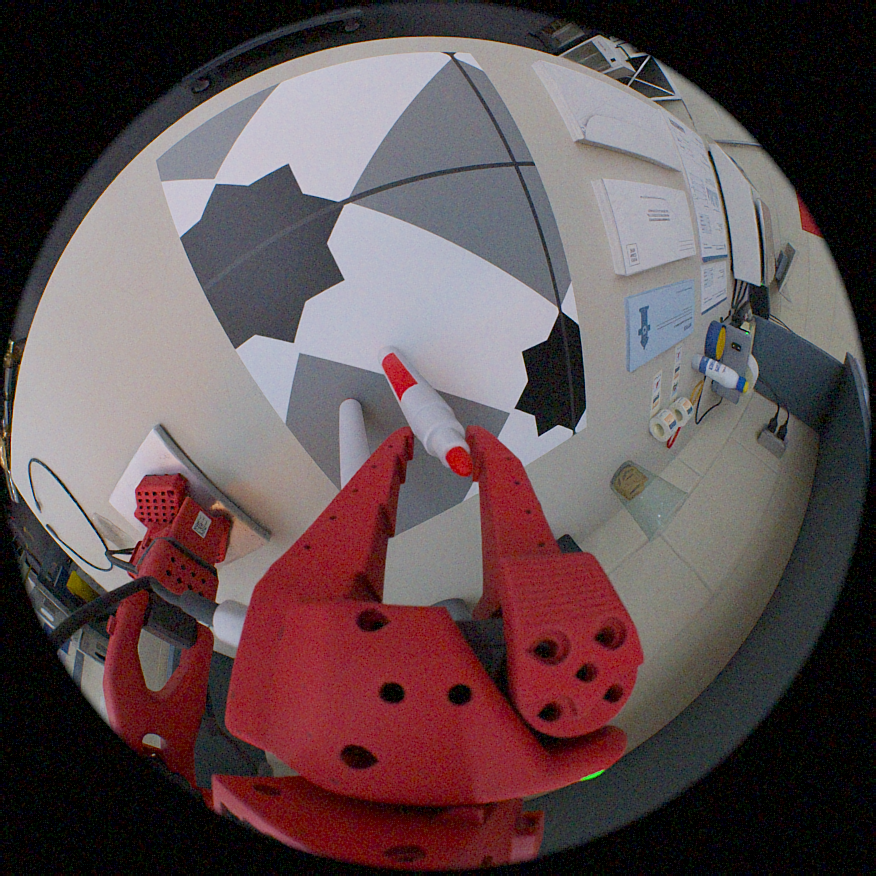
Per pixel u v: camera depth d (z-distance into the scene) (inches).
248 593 10.01
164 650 22.30
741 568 8.59
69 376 2.57
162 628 2.38
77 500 4.00
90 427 3.79
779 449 10.38
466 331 7.26
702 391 15.36
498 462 2.99
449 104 3.29
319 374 6.58
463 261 6.19
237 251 4.22
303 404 6.82
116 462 4.86
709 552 11.43
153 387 4.76
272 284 5.02
